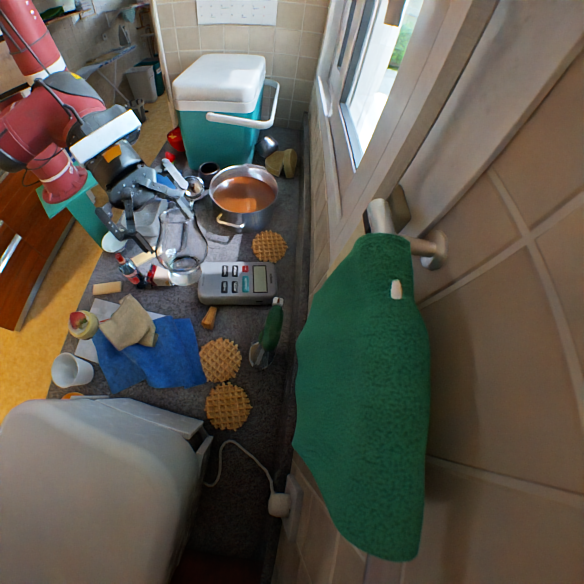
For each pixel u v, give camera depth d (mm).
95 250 1673
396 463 68
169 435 281
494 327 78
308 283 533
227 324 581
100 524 143
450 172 115
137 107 2409
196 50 787
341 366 136
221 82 576
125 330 543
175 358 514
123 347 498
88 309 584
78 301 1456
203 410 474
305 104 937
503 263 79
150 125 2599
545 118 54
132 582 113
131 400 436
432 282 133
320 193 545
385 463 70
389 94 221
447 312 114
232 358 531
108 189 309
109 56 1890
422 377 83
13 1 223
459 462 71
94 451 184
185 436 318
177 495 179
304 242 590
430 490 79
